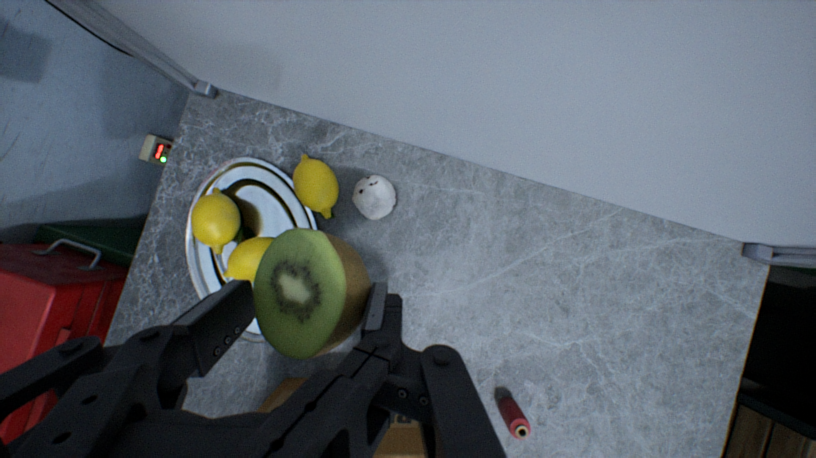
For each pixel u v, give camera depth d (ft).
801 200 0.817
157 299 1.389
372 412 0.287
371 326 0.322
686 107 0.600
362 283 0.380
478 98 0.806
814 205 0.822
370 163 1.387
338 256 0.366
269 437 0.181
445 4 0.530
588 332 1.315
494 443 0.195
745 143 0.654
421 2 0.542
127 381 0.222
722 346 1.293
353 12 0.623
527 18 0.506
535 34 0.535
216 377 1.361
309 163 1.236
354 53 0.774
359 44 0.728
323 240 0.387
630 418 1.291
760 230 1.118
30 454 0.171
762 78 0.483
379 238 1.368
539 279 1.334
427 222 1.364
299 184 1.211
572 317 1.321
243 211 1.394
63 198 2.479
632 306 1.314
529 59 0.601
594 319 1.317
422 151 1.382
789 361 3.787
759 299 1.297
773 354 3.797
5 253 1.887
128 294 1.395
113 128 2.685
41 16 2.031
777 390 3.430
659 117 0.655
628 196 1.188
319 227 1.380
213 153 1.415
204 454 0.190
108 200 2.837
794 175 0.714
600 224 1.337
